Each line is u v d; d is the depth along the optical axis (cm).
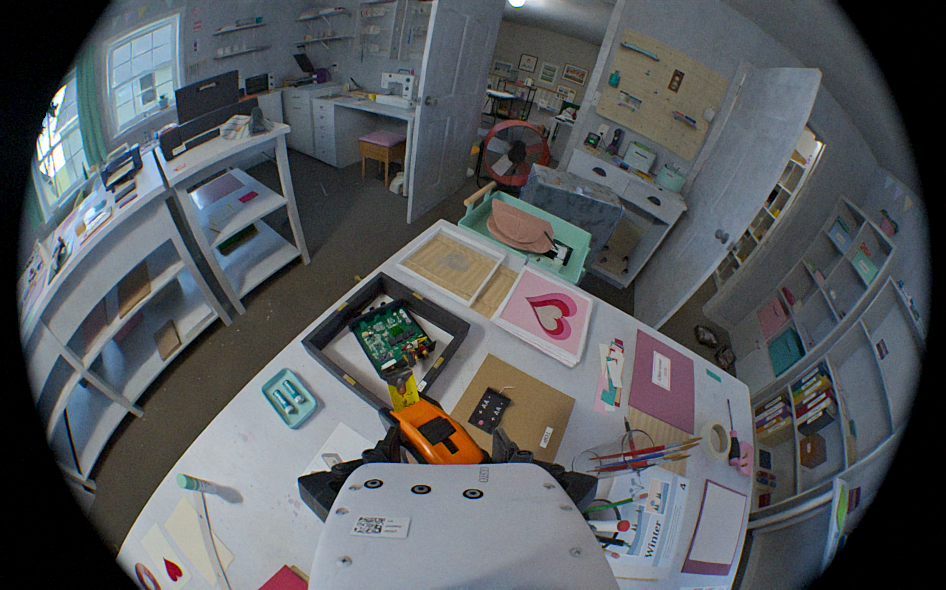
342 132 229.7
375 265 171.1
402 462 19.3
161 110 115.1
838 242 75.9
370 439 37.2
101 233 31.6
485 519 6.9
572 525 6.4
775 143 65.8
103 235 32.8
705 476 37.1
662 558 23.5
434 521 6.7
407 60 204.3
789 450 78.8
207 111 71.7
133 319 75.0
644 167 159.1
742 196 92.3
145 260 71.6
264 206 116.3
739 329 181.0
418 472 10.5
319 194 216.1
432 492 8.6
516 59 561.6
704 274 112.0
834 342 68.2
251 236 149.1
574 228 101.4
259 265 134.9
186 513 15.2
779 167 63.2
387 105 199.4
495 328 58.0
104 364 49.9
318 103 207.8
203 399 83.5
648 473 36.9
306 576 17.8
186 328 90.2
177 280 105.3
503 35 530.7
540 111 535.2
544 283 67.2
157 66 83.6
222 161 78.5
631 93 143.9
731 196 103.0
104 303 45.5
